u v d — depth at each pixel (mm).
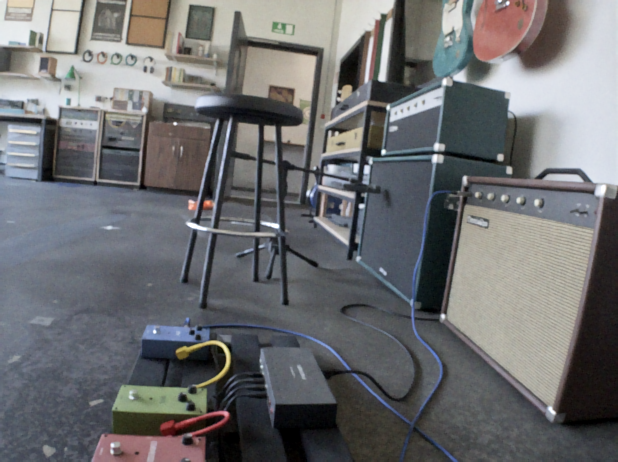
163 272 1443
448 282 1193
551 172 938
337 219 2810
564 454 603
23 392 600
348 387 793
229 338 955
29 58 4790
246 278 1511
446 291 1198
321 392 595
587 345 656
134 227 2267
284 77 6995
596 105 1099
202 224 2696
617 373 674
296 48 5353
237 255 1821
